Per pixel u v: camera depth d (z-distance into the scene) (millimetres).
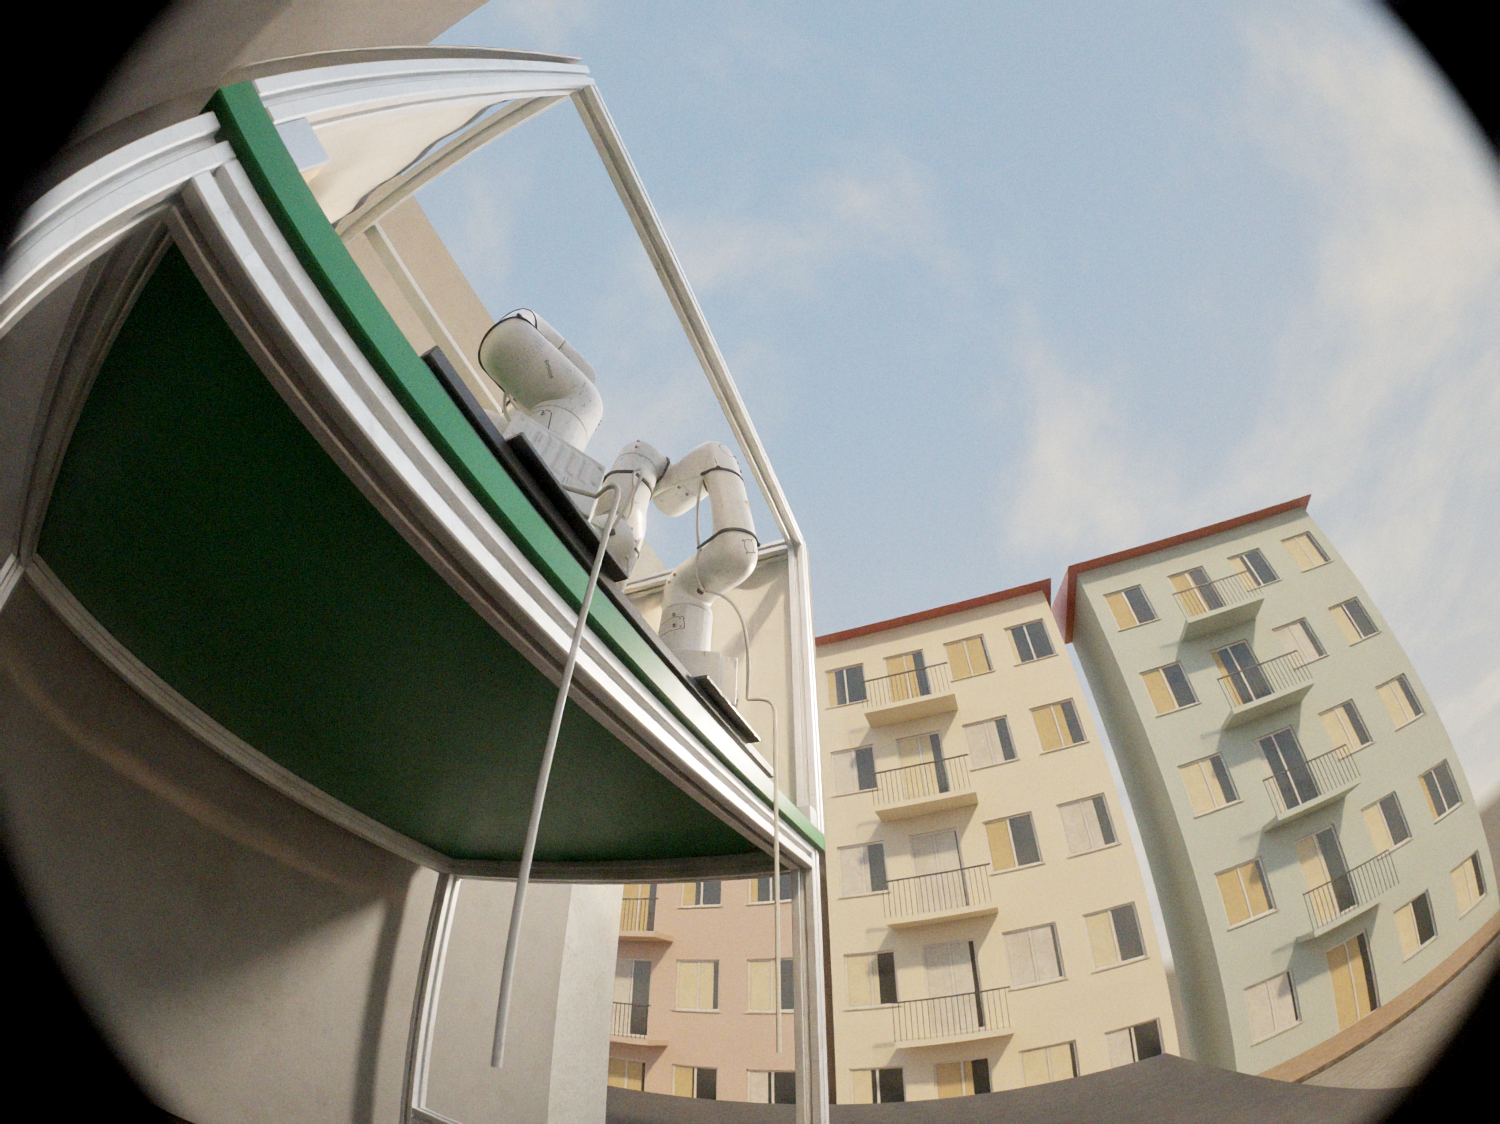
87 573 419
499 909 1333
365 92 264
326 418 275
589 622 467
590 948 1609
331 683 559
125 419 282
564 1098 1196
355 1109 648
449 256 1798
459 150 771
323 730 658
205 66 463
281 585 433
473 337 1884
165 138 125
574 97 726
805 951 806
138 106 364
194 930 557
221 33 408
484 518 372
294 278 230
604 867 1013
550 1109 1128
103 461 306
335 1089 639
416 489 313
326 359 254
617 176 834
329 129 267
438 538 340
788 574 1481
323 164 239
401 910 1044
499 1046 180
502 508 379
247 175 189
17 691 347
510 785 745
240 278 200
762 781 749
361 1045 765
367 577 426
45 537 366
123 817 510
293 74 196
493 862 1091
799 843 865
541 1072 1179
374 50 275
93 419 273
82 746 469
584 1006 1464
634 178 839
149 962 425
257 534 385
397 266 938
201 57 422
